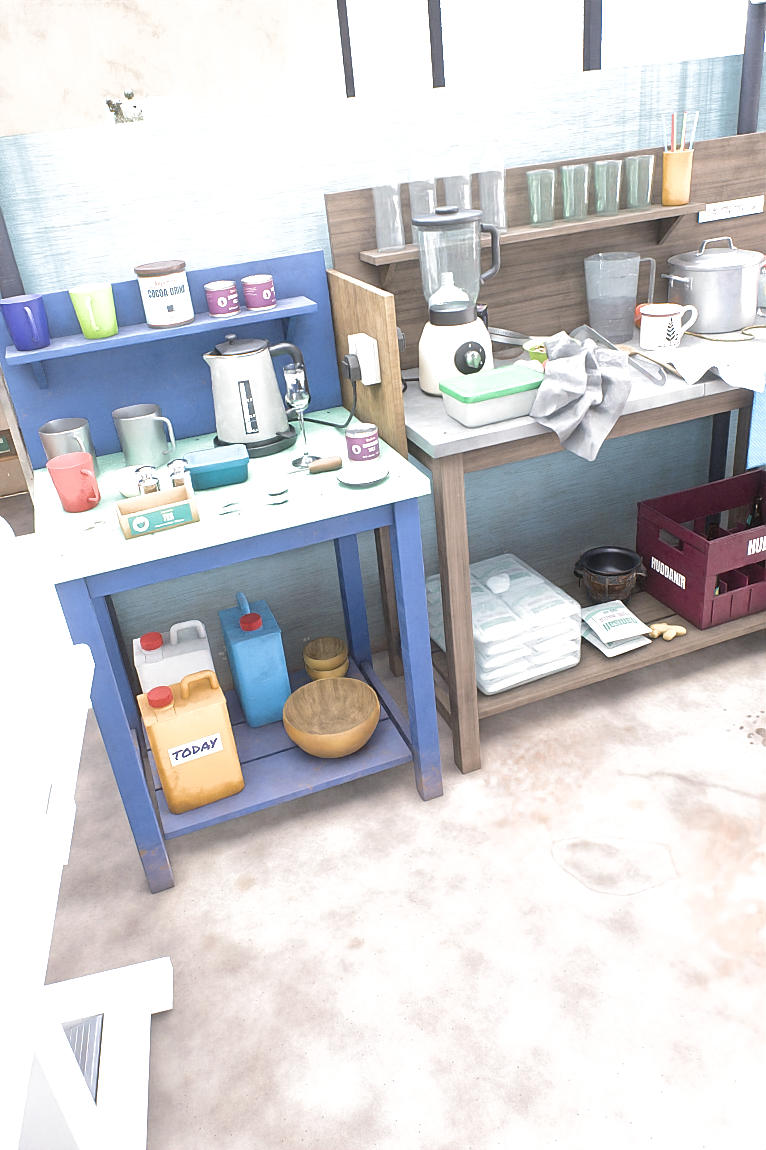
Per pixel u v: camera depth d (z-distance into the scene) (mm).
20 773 1072
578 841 1875
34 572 3311
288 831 1987
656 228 2223
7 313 1701
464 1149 1352
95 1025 1539
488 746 2175
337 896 1810
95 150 1812
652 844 1847
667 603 2382
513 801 1999
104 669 1606
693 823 1887
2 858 1121
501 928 1701
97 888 1894
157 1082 1496
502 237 1977
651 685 2325
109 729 1661
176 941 1751
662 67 2152
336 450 1840
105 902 1858
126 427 1804
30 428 1883
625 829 1891
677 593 2327
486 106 2046
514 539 2593
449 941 1686
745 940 1624
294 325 1929
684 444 2664
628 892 1745
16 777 1059
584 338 2098
